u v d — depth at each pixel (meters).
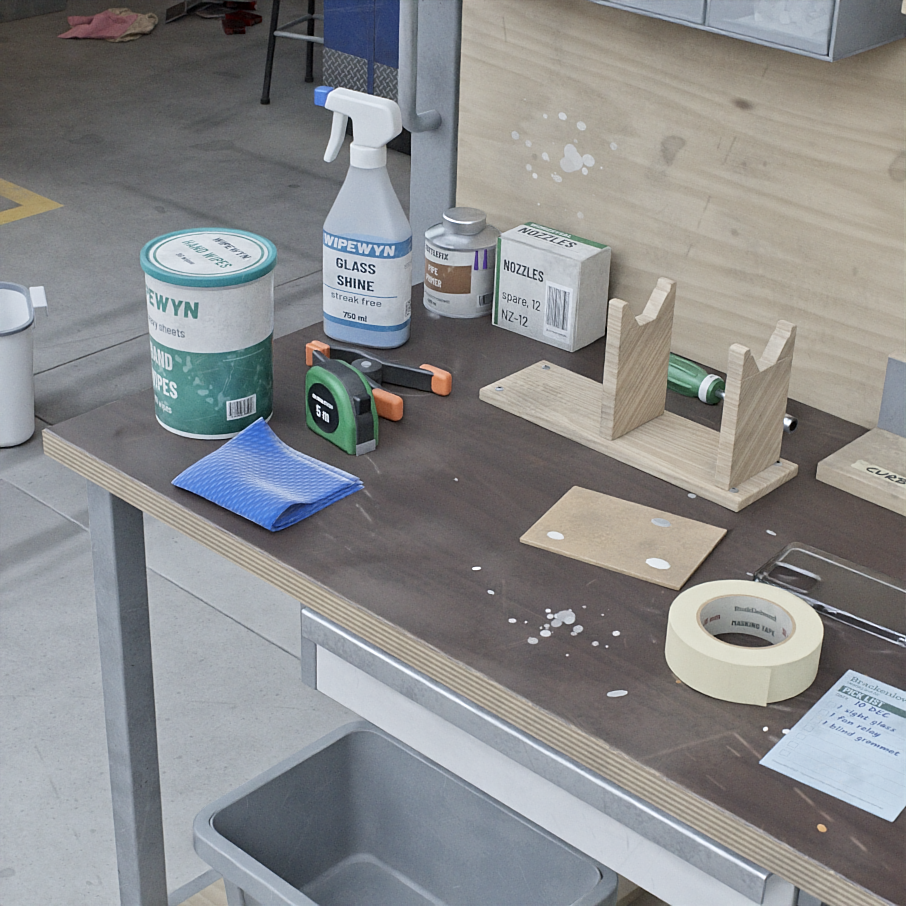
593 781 1.329
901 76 1.603
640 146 1.837
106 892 2.378
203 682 2.804
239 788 1.943
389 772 2.040
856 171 1.669
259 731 2.698
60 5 6.316
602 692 1.360
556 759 1.350
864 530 1.586
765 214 1.758
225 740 2.676
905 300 1.680
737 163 1.761
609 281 1.929
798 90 1.683
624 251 1.900
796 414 1.783
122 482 1.642
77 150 5.007
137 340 3.910
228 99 5.460
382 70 4.933
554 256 1.862
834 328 1.747
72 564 3.096
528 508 1.603
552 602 1.468
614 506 1.602
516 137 1.952
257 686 2.799
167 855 2.447
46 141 5.069
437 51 2.095
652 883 1.361
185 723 2.710
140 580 1.797
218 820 1.911
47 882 2.391
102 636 1.828
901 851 1.207
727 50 1.723
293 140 5.133
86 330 3.948
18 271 4.231
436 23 2.081
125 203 4.649
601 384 1.803
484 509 1.599
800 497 1.635
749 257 1.789
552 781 1.362
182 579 3.065
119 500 1.736
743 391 1.571
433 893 2.036
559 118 1.900
